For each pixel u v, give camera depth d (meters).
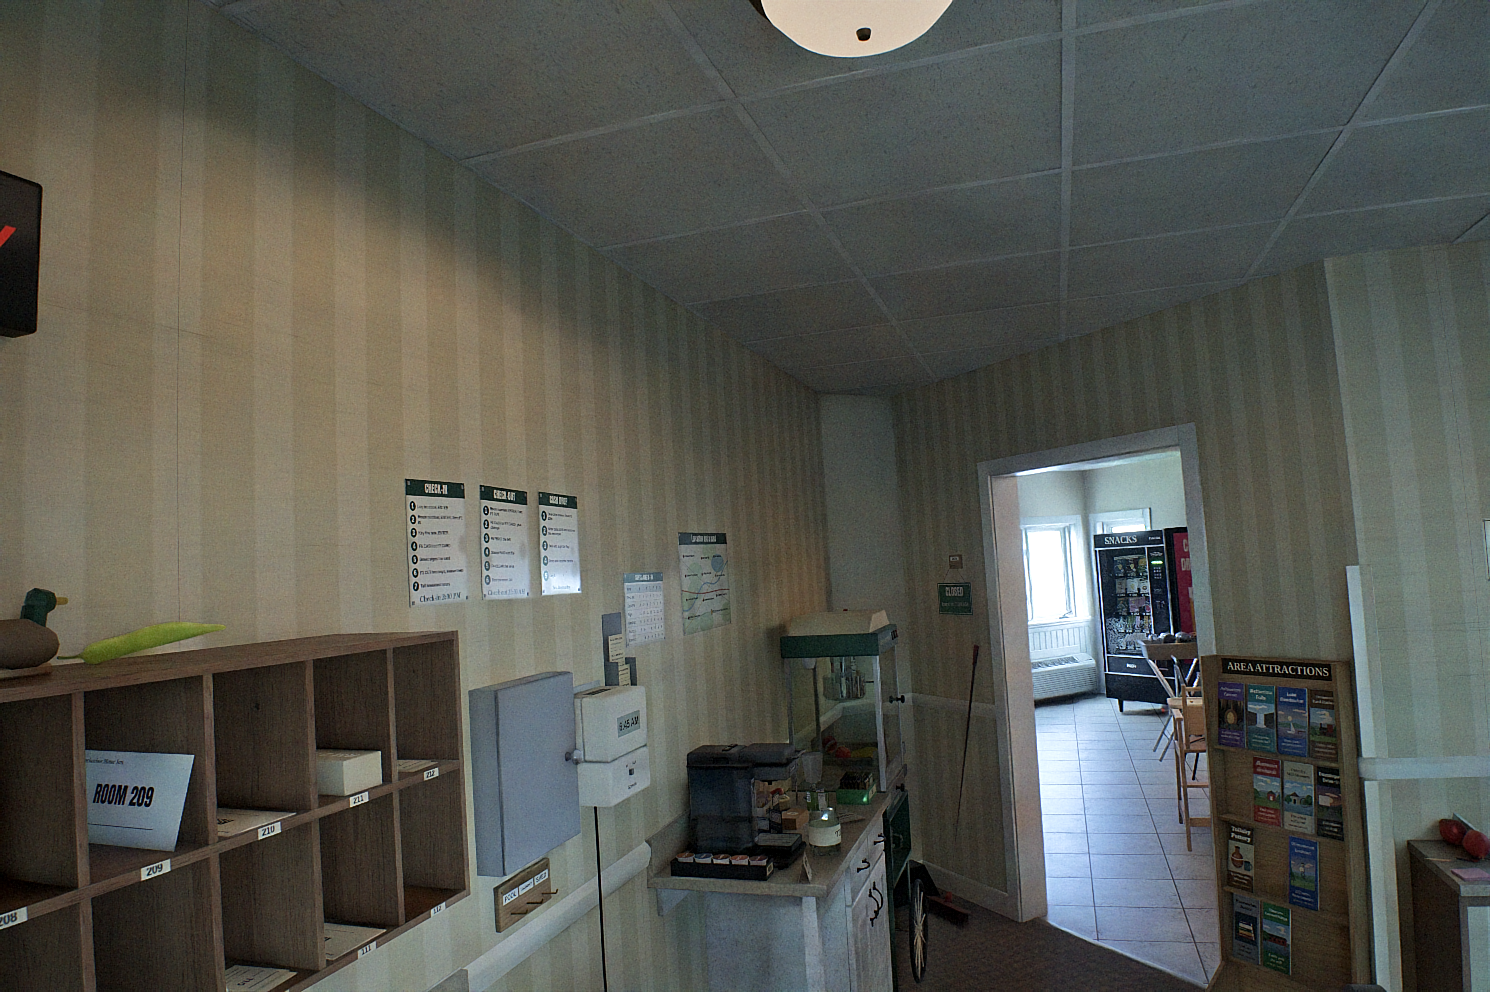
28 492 1.028
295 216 1.467
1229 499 3.256
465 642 1.813
